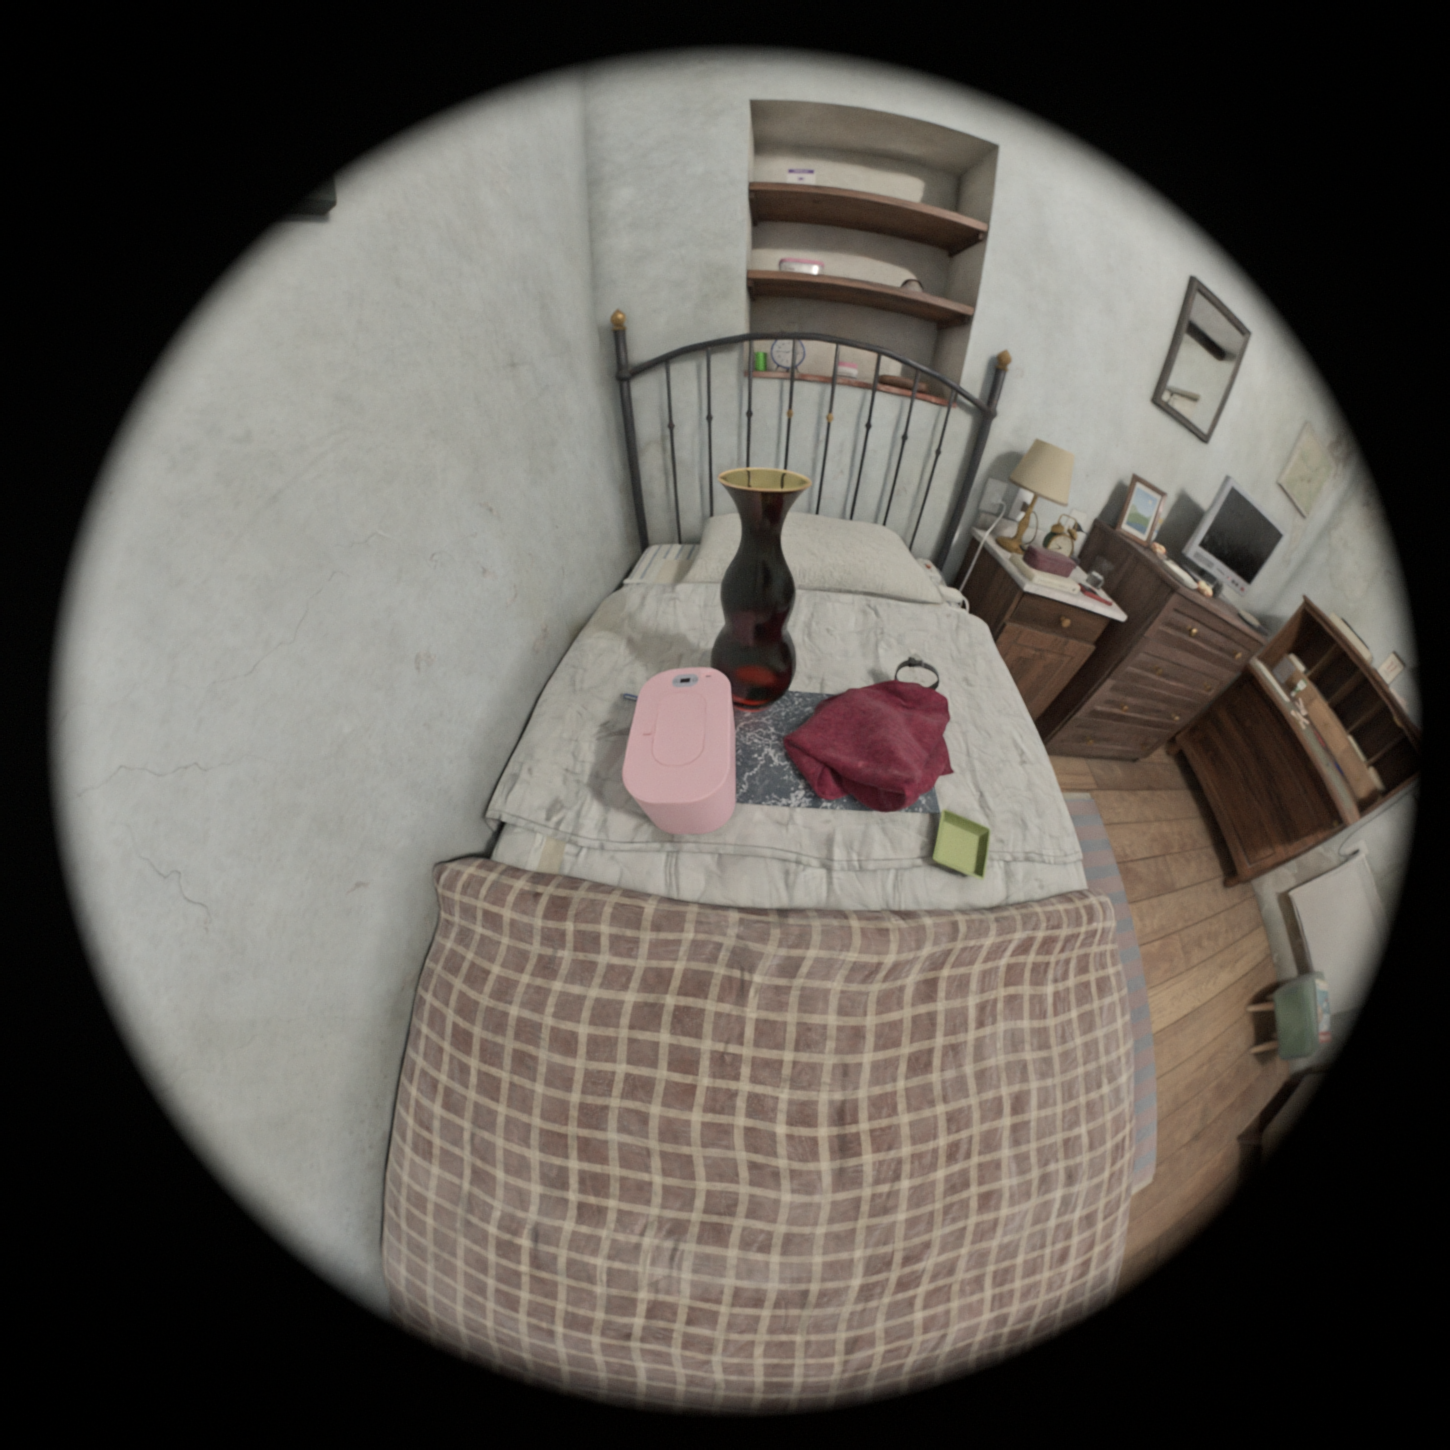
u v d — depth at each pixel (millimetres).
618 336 586
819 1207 185
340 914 259
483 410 385
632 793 397
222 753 139
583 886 396
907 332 660
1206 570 604
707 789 392
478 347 312
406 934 359
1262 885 624
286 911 189
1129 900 820
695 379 716
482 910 366
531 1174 190
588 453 753
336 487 210
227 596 127
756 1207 188
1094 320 330
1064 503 644
